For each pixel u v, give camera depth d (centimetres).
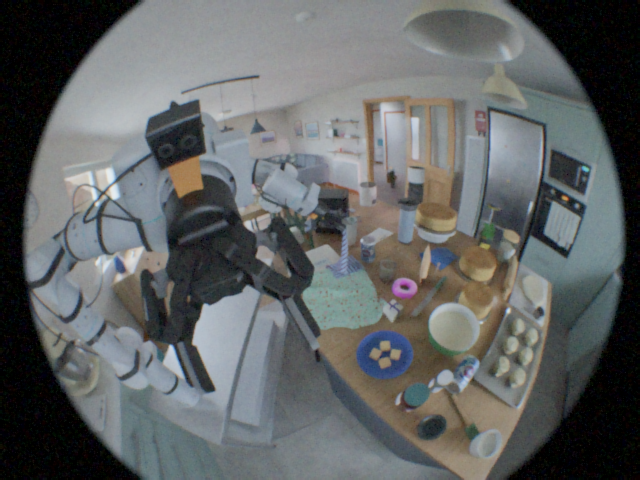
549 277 96.7
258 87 231.9
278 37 87.4
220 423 43.0
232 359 71.5
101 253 19.0
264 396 99.2
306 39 98.6
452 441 21.3
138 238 22.9
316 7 50.4
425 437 24.9
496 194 139.9
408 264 89.5
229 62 111.1
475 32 11.6
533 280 56.1
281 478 47.8
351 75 225.6
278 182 66.0
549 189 81.1
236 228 15.2
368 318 67.0
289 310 12.2
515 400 20.9
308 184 477.8
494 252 85.4
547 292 47.4
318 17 63.4
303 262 14.4
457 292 69.4
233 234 14.8
